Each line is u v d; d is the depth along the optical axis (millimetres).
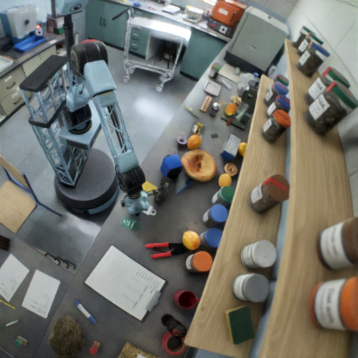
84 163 1630
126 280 801
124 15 2543
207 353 600
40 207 1623
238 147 1313
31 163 1788
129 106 2520
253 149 802
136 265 845
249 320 444
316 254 285
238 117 1532
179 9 2555
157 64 3189
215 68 1646
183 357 688
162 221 986
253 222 633
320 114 428
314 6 1219
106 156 1741
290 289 244
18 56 1654
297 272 261
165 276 858
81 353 593
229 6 2092
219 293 494
